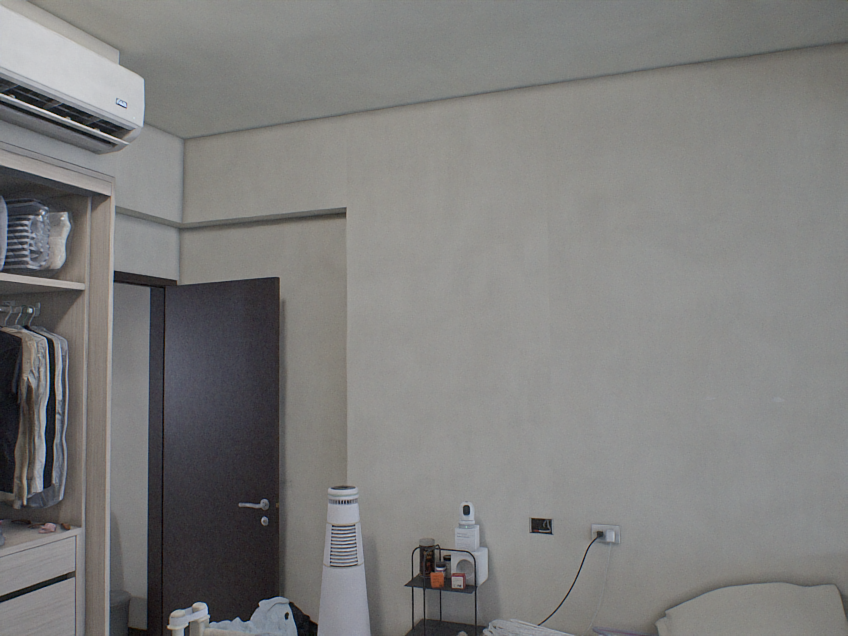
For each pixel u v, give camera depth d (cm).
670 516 291.7
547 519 311.9
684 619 273.6
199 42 274.7
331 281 370.8
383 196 348.2
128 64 293.8
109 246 273.3
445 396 330.6
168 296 394.5
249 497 357.6
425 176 340.7
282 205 369.3
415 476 333.8
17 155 234.9
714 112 294.4
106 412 269.1
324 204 360.1
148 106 342.9
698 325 292.1
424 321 336.6
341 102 341.6
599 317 307.0
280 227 384.2
